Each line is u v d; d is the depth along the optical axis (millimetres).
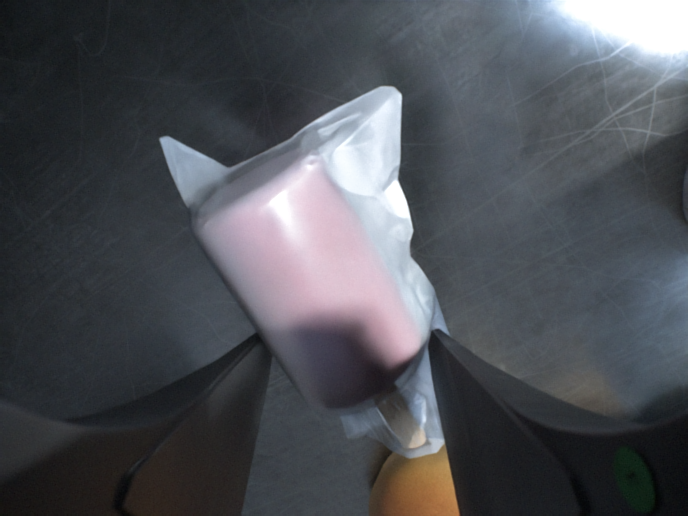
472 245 150
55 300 162
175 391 91
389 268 124
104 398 186
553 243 150
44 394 185
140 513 63
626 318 165
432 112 129
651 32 118
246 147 134
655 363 175
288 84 126
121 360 176
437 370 138
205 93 127
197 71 124
